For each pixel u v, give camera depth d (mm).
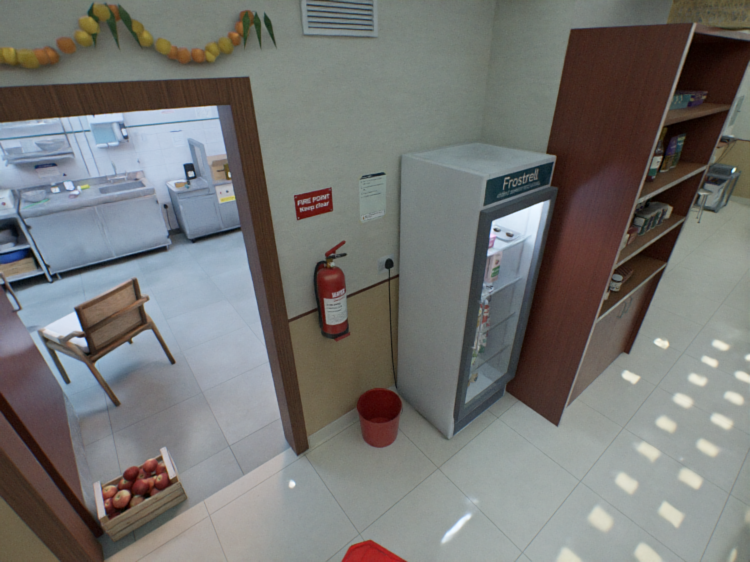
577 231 2051
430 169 1833
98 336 2604
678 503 2134
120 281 4347
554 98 1923
